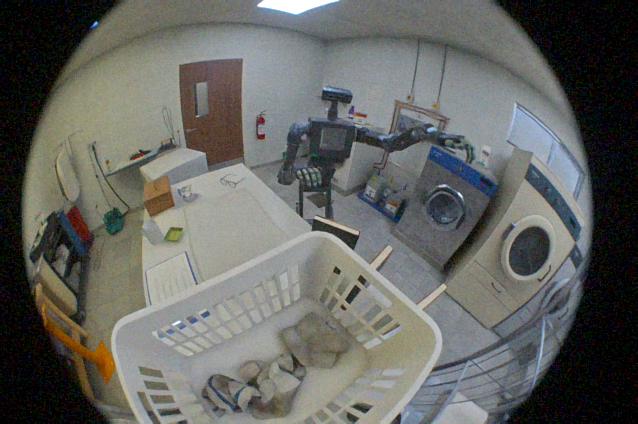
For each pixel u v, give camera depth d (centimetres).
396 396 15.8
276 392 27.5
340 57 239.8
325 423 18.2
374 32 154.5
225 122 240.9
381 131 246.6
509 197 80.8
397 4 63.1
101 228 157.1
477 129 134.2
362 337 45.3
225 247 67.9
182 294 25.5
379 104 235.9
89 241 123.3
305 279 49.3
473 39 51.1
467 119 140.1
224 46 157.3
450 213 183.8
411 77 172.9
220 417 20.4
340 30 175.3
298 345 40.3
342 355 40.4
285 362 35.0
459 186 129.8
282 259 38.3
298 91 284.8
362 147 238.3
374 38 173.7
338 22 145.1
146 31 57.4
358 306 54.0
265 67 219.2
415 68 158.7
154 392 12.1
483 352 21.4
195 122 208.5
